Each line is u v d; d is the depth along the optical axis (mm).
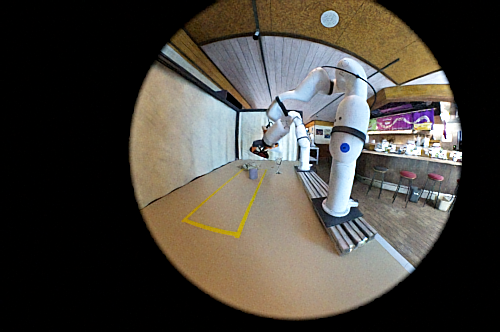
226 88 1607
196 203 294
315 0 287
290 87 2192
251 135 1367
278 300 62
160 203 172
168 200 217
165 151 274
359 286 71
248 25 527
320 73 295
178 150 366
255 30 618
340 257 161
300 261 162
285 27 626
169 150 303
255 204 406
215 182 546
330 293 73
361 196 1506
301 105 3513
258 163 1181
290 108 3922
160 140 235
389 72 966
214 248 145
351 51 866
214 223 233
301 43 886
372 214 986
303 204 438
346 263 139
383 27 337
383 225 738
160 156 235
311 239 237
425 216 519
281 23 568
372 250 153
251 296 60
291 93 345
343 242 184
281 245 212
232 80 1628
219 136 900
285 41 846
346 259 151
